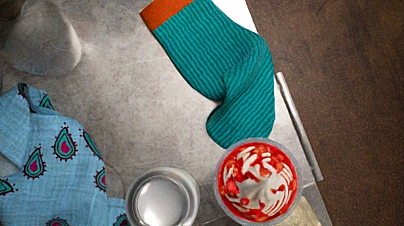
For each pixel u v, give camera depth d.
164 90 0.550
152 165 0.537
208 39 0.554
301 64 1.474
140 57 0.556
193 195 0.381
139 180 0.383
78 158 0.524
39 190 0.517
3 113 0.520
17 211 0.506
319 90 1.462
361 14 1.497
